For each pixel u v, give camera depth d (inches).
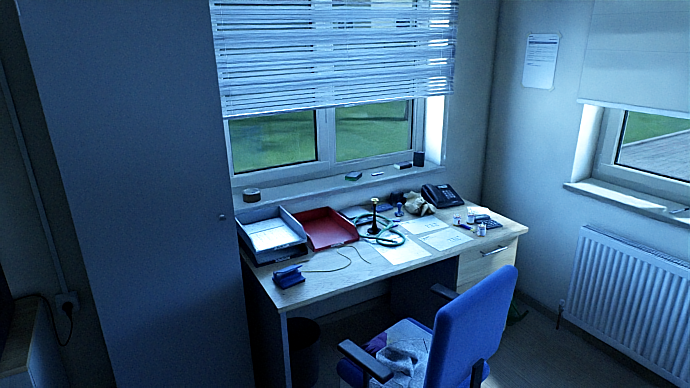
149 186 62.60
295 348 94.86
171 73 59.45
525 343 100.47
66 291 76.73
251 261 79.15
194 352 74.53
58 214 72.86
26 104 66.20
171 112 60.98
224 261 71.99
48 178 70.57
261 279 73.40
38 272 74.09
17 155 67.62
